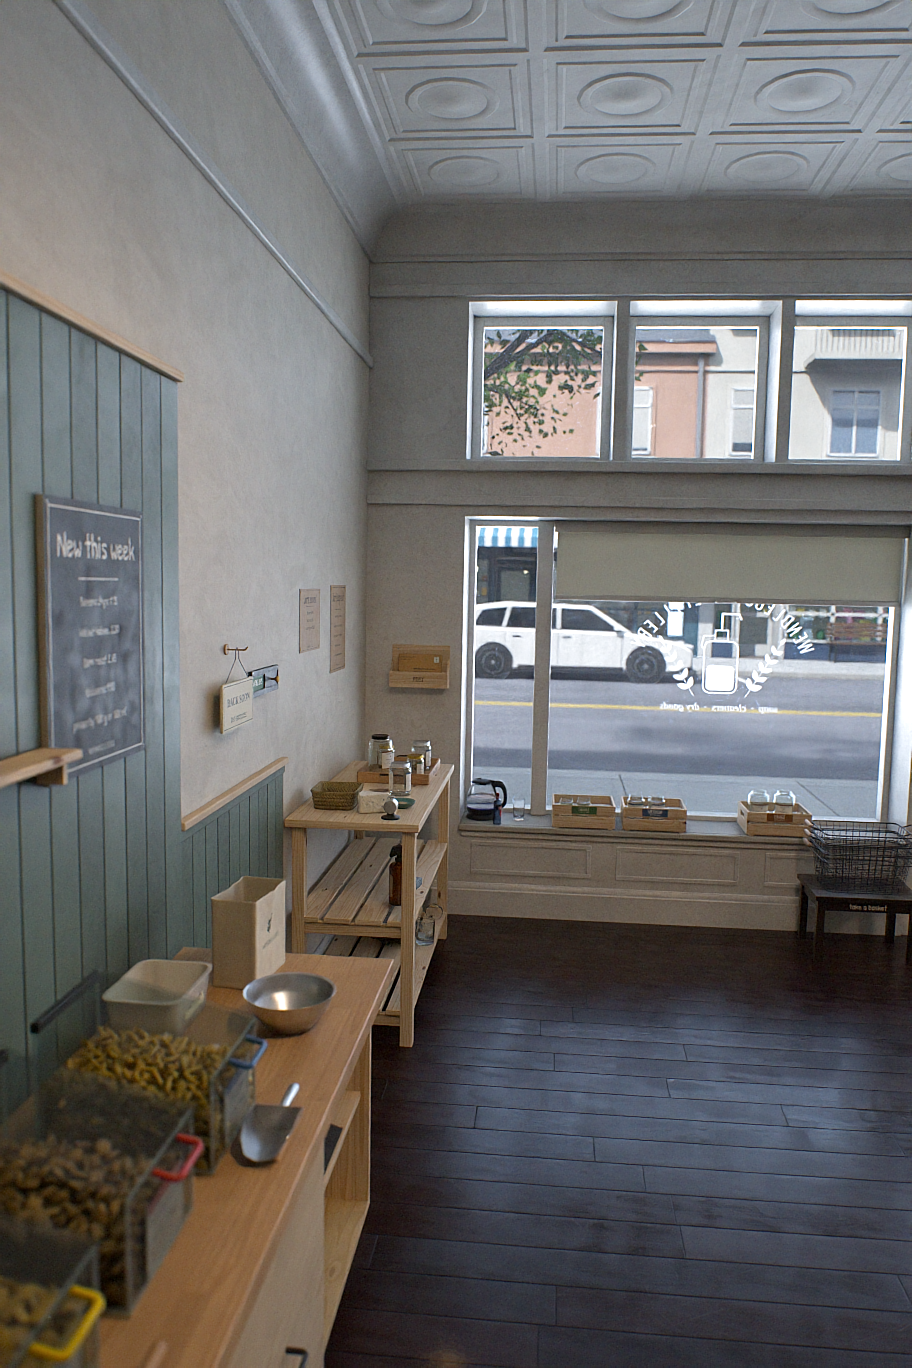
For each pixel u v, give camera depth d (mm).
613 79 3191
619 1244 2386
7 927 1577
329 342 3794
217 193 2526
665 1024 3611
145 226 2099
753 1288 2238
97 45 1825
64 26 1729
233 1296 1208
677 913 4678
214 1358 1108
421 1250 2351
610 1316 2145
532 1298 2197
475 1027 3558
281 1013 1870
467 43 2997
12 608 1566
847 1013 3728
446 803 4379
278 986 2027
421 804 3602
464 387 4548
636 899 4691
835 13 2793
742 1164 2730
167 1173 1208
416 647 4682
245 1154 1477
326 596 3874
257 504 2950
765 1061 3337
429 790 3849
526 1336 2083
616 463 4472
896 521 4422
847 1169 2712
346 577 4232
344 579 4193
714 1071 3262
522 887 4746
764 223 4275
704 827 4753
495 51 3040
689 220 4290
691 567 4768
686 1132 2890
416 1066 3260
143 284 2100
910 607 4583
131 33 1996
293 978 2039
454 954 4260
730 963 4214
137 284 2070
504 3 2785
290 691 3385
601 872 4712
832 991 3933
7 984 1580
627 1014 3691
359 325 4341
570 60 3092
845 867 4466
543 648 4857
